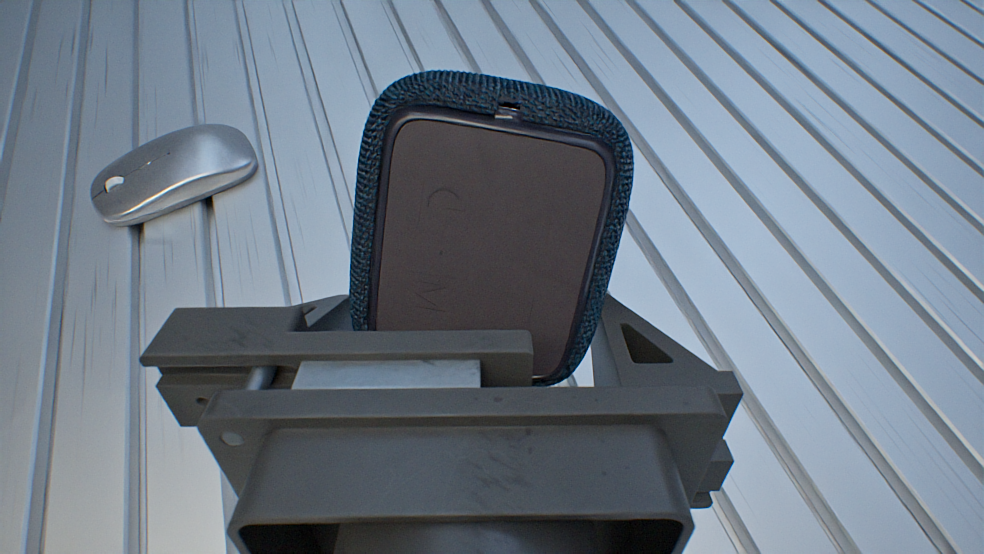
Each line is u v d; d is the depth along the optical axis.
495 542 0.088
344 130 0.409
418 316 0.143
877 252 0.349
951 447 0.288
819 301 0.327
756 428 0.282
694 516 0.258
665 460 0.097
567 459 0.097
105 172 0.363
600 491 0.092
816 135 0.418
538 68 0.455
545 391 0.105
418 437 0.101
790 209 0.369
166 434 0.277
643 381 0.139
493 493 0.092
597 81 0.449
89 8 0.518
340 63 0.456
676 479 0.095
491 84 0.132
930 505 0.262
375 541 0.092
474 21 0.494
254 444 0.105
